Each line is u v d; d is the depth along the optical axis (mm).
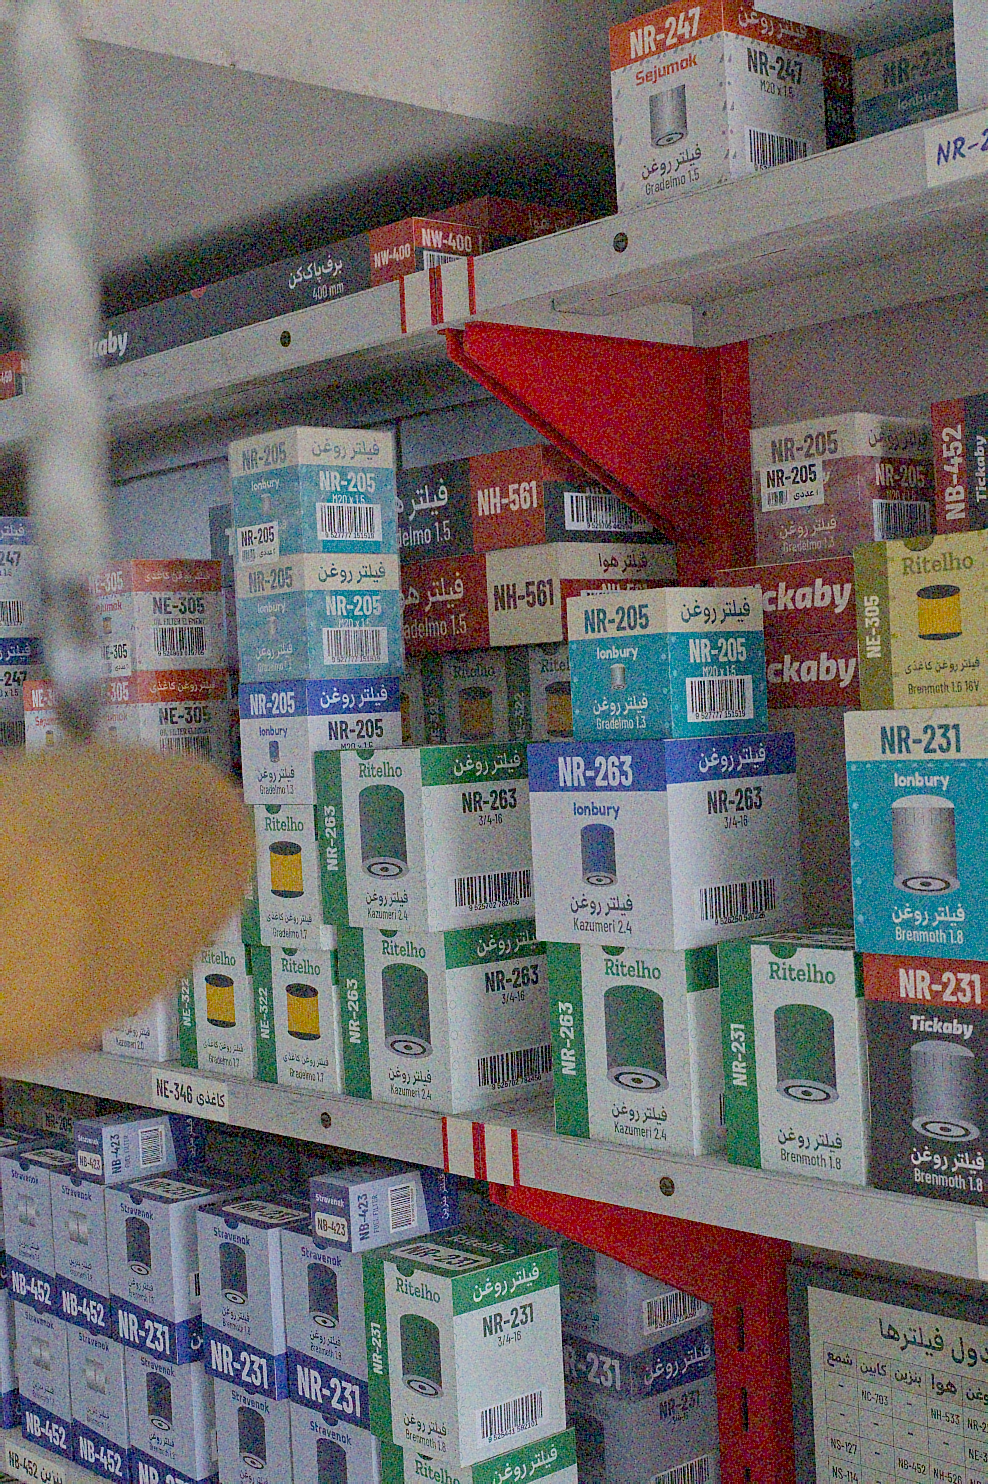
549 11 1149
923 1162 907
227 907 152
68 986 113
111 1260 1419
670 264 996
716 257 1072
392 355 1284
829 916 1226
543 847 1071
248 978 1296
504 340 1135
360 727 1245
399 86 1075
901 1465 1194
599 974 1054
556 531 1221
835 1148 944
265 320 1236
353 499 1242
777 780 1059
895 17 963
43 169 145
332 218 1321
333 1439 1248
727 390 1237
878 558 904
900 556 895
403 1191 1239
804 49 1004
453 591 1289
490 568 1262
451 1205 1264
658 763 1006
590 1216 1164
